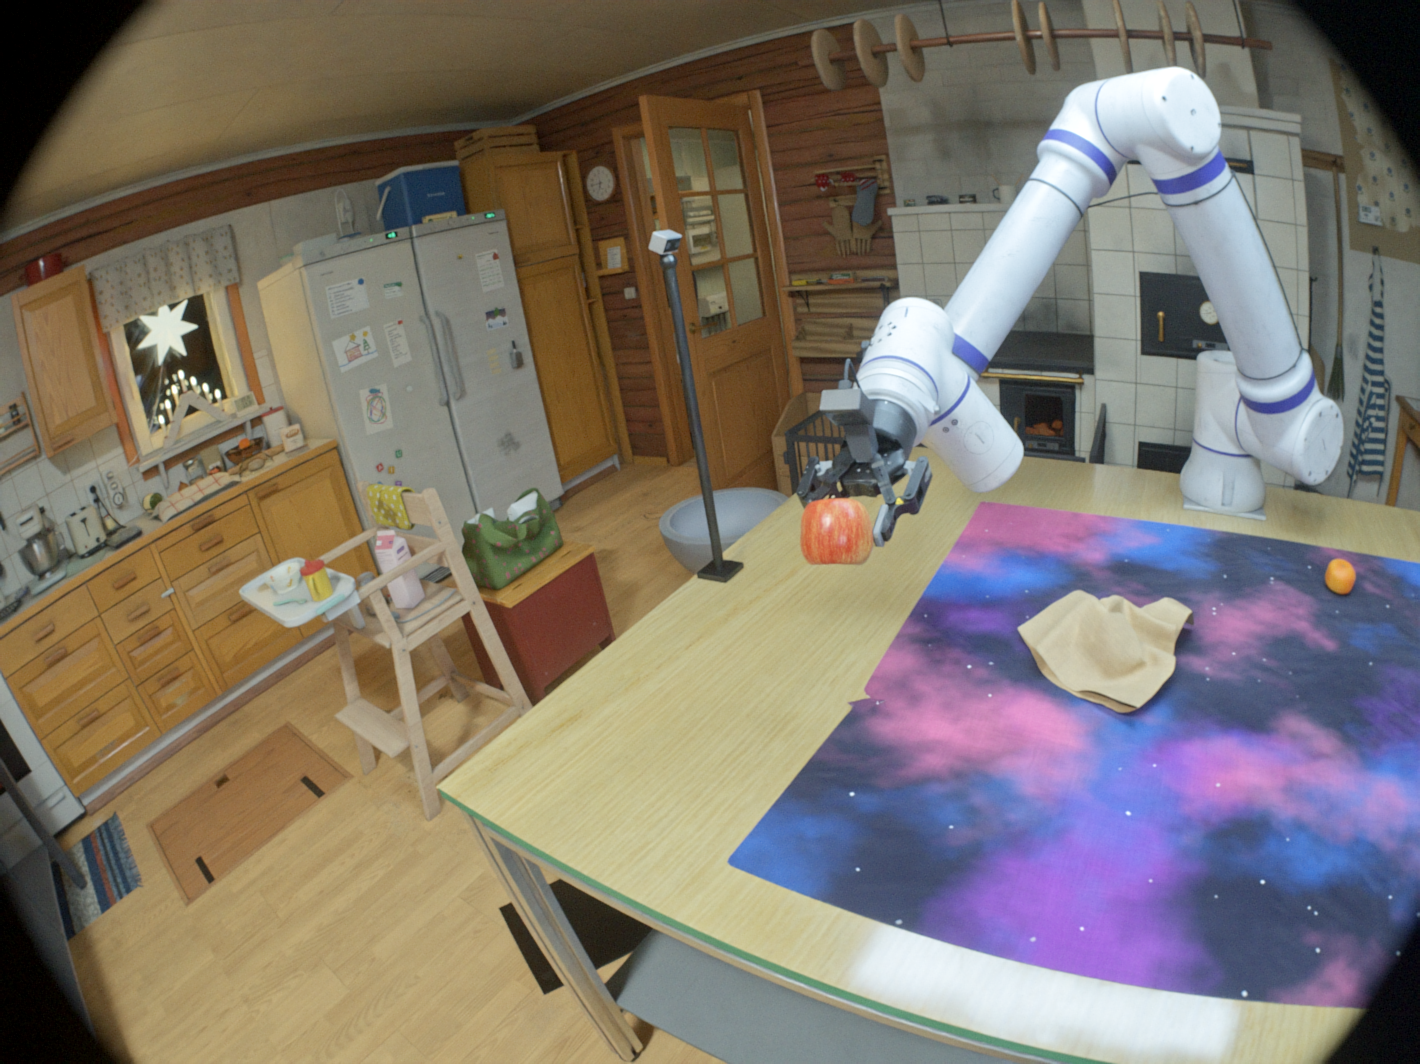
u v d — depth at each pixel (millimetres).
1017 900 551
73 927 1330
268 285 2722
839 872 629
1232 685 722
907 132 2781
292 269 2526
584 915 1543
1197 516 1132
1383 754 524
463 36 2090
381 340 2876
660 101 2576
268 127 2289
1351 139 1590
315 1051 1139
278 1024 1194
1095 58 1796
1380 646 678
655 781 790
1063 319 2686
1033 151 2516
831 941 558
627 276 4017
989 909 551
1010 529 1209
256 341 2877
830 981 519
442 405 3220
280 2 1222
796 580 1169
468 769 844
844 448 759
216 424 2769
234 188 2549
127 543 2060
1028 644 898
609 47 2734
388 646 1765
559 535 2417
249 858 1742
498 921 1543
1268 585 886
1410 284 1689
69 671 1814
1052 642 830
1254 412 917
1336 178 1691
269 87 1832
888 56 2626
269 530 2618
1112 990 436
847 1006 542
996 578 1069
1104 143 793
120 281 2088
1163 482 1286
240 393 2838
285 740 2327
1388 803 465
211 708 2455
